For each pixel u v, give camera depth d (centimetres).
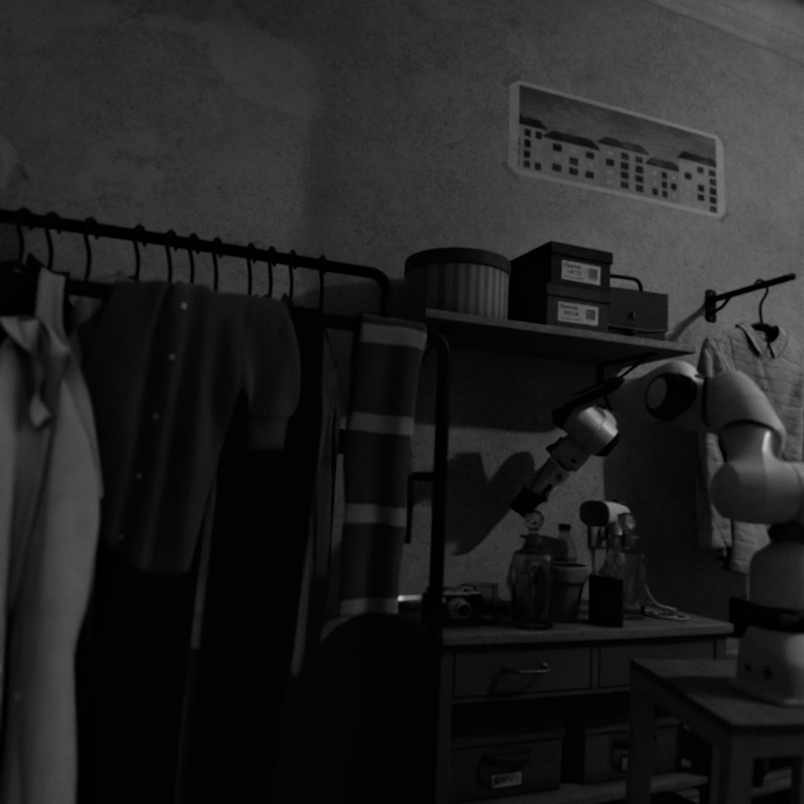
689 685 123.7
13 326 101.7
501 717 169.4
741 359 217.4
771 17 262.6
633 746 139.2
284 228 191.4
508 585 205.6
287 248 191.2
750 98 259.3
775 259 255.5
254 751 116.8
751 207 253.6
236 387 117.1
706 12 253.4
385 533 126.8
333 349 193.2
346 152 199.8
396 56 208.2
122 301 113.9
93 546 100.7
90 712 107.8
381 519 127.1
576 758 172.2
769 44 265.0
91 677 108.3
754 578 125.2
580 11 234.3
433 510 132.1
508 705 179.2
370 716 158.2
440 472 132.3
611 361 217.2
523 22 225.5
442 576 130.7
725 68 256.2
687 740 223.2
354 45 203.7
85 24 177.4
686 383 149.3
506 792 161.1
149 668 111.5
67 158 173.4
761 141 259.0
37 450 101.2
